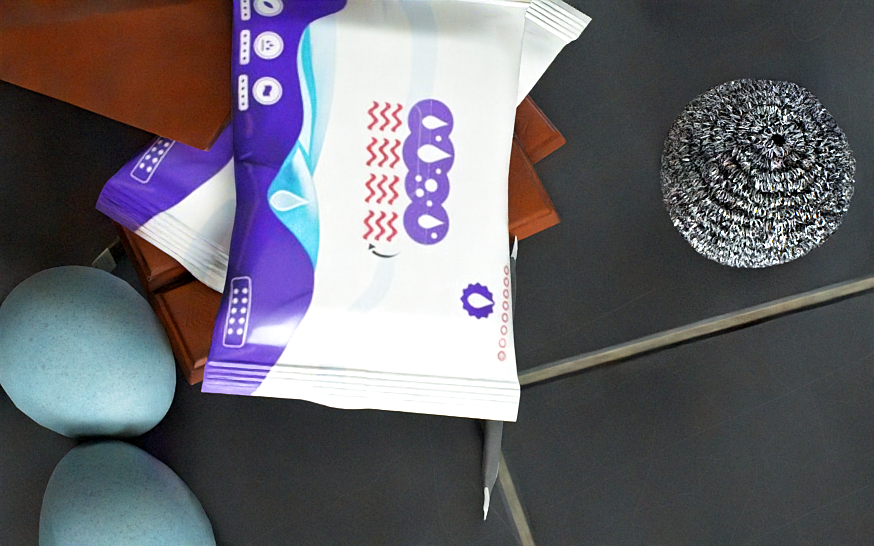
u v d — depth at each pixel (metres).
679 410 0.900
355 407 0.872
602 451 0.891
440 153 0.882
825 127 0.904
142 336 0.849
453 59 0.892
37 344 0.845
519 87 0.921
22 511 0.877
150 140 0.949
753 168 0.888
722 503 0.883
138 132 0.951
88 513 0.816
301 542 0.873
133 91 0.911
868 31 0.978
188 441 0.891
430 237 0.874
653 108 0.959
